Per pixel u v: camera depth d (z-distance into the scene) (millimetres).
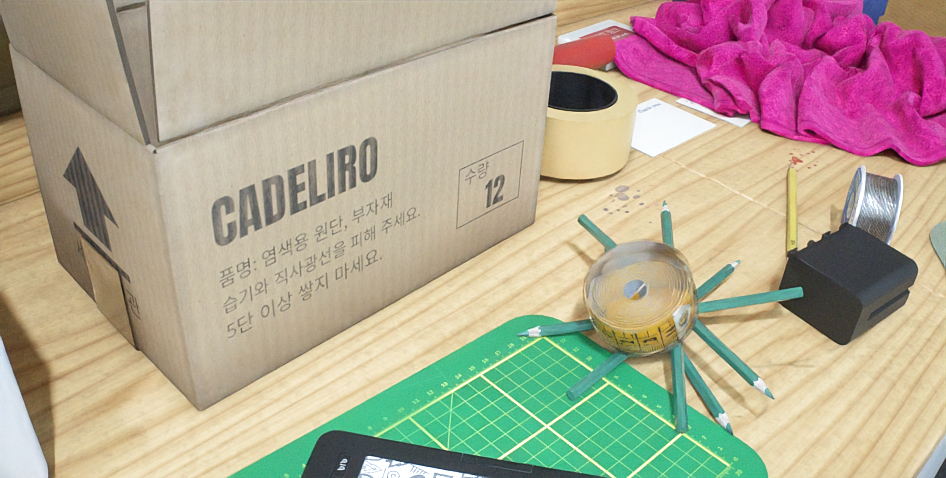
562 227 588
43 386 425
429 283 524
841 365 481
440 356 469
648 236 585
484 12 450
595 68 786
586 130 609
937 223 630
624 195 630
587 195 626
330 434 400
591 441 419
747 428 435
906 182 684
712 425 432
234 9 328
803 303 511
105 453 391
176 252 365
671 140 710
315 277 442
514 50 486
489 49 469
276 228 406
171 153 341
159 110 326
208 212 370
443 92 456
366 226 456
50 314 474
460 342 480
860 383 469
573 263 552
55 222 482
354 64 397
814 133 729
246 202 384
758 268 561
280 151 387
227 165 366
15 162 560
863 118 764
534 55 503
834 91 797
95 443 396
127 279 419
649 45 860
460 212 516
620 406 441
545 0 486
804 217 622
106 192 393
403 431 417
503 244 565
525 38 489
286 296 432
